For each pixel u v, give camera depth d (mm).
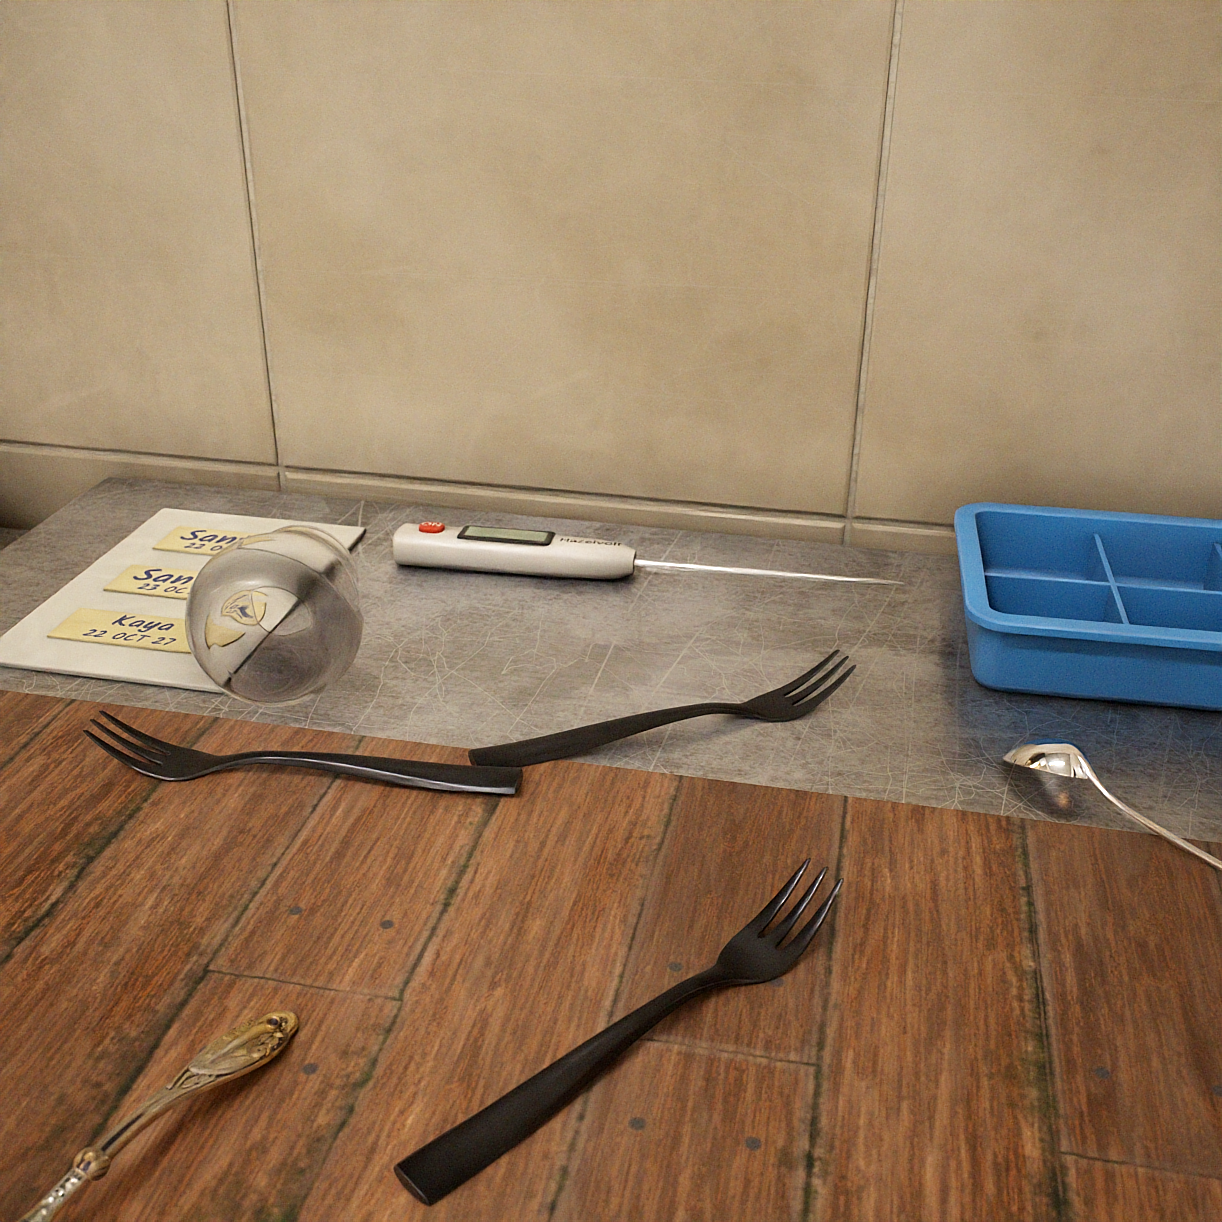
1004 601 589
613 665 569
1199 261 592
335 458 721
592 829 465
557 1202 332
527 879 441
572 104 615
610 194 630
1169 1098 363
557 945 413
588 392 676
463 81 620
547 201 637
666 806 477
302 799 479
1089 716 537
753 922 418
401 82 626
